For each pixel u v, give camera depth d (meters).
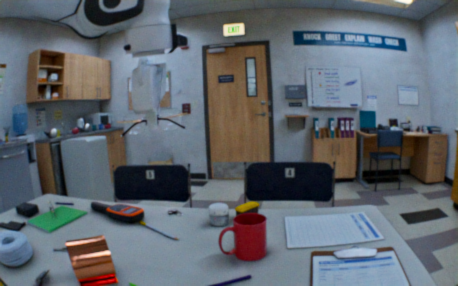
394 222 2.249
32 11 0.325
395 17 3.524
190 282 0.537
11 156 1.832
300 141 4.144
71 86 3.474
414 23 3.451
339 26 3.767
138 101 0.415
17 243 0.486
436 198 2.595
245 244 0.619
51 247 0.618
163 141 4.544
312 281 0.507
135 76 0.408
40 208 0.930
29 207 0.839
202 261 0.630
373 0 3.134
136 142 4.643
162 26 0.444
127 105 4.583
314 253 0.626
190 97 4.357
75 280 0.484
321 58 3.905
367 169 4.000
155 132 4.549
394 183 3.486
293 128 4.136
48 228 0.726
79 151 2.817
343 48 3.813
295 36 3.925
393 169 3.908
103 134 4.002
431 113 3.596
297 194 1.522
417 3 2.677
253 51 4.069
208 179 4.473
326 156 3.774
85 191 2.878
